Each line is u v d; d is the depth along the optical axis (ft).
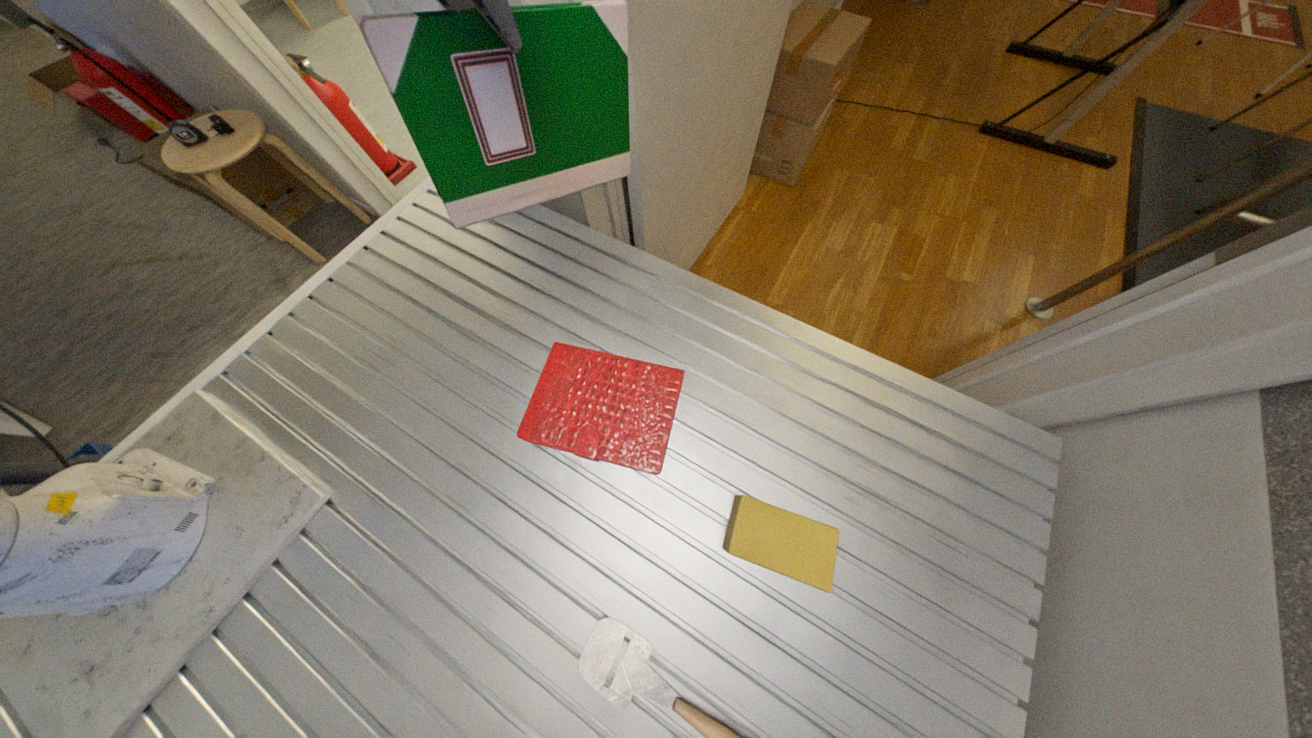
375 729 1.302
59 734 1.312
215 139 4.039
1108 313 1.517
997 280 4.740
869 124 6.089
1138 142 5.707
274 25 8.028
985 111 6.142
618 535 1.564
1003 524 1.505
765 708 1.287
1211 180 5.337
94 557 1.270
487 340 1.935
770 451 1.654
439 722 1.301
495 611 1.430
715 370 1.826
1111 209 5.180
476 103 0.932
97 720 1.292
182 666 1.404
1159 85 6.296
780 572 1.318
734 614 1.436
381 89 6.906
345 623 1.460
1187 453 1.300
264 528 1.539
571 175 1.242
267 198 5.146
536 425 1.648
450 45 0.826
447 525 1.564
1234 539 1.096
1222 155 5.541
